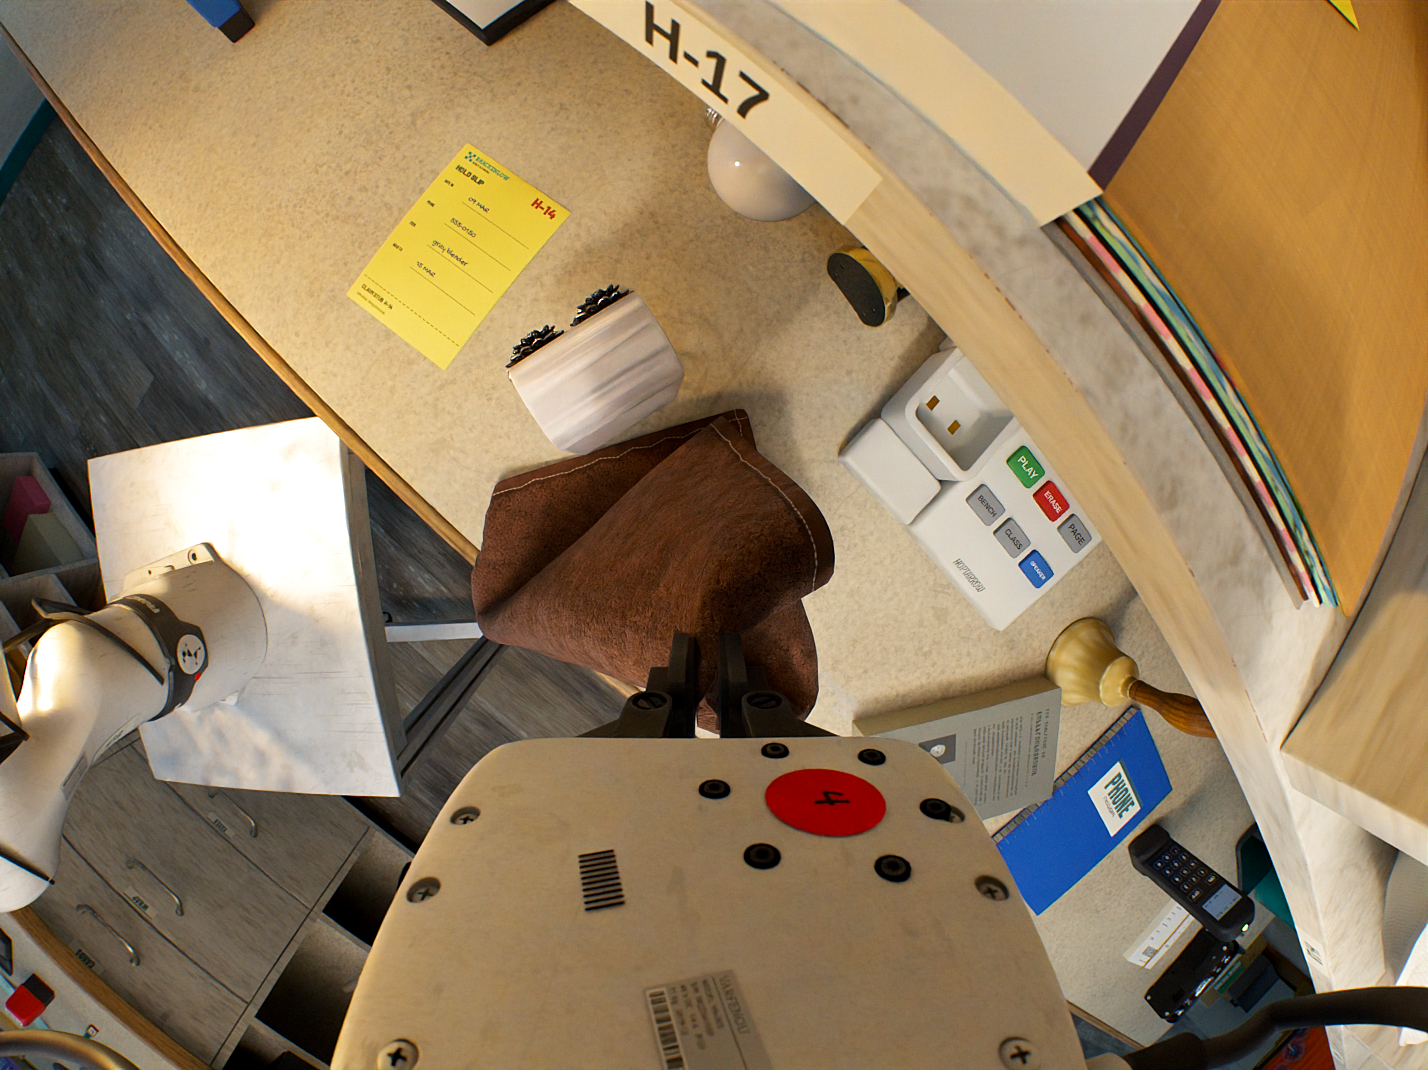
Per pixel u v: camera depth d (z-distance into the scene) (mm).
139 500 481
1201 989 497
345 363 351
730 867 74
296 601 520
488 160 336
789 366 381
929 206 61
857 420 391
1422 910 59
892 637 420
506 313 357
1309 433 57
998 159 56
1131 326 64
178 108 291
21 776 213
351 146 322
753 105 65
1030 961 56
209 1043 541
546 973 56
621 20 64
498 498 365
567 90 332
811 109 59
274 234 327
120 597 418
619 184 349
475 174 337
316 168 322
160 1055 444
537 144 338
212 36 280
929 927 62
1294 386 56
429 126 327
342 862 1092
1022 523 376
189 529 494
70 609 413
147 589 412
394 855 1270
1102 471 75
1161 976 559
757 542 200
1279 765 84
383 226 337
